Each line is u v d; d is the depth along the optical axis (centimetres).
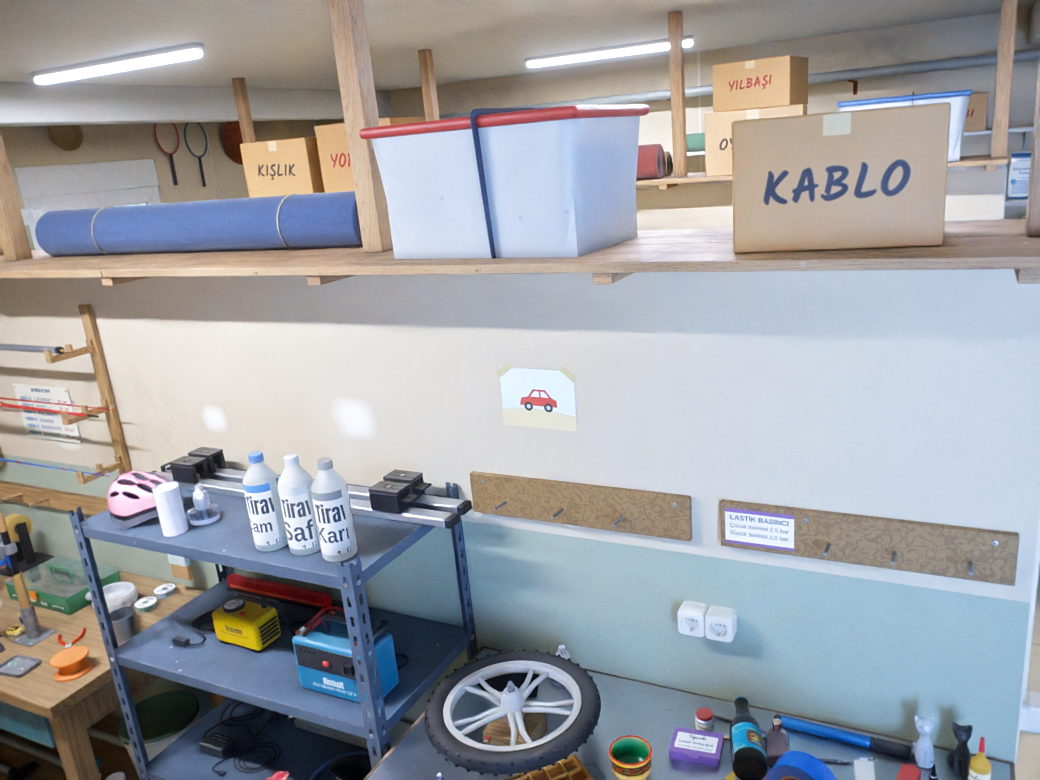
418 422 219.1
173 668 225.2
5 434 307.0
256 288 230.3
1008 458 158.3
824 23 524.5
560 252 172.1
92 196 650.1
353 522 210.4
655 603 203.3
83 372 275.5
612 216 182.5
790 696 194.5
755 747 173.1
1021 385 153.5
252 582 258.9
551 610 218.3
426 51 476.2
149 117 543.9
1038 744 300.3
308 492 191.9
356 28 195.6
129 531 216.6
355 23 195.2
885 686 183.2
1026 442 156.0
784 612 188.7
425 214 184.9
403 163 182.8
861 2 441.0
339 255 210.3
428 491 224.7
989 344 153.8
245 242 237.6
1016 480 158.8
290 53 446.8
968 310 153.7
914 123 140.5
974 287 152.1
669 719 196.6
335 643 203.3
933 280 154.8
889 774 174.6
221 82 564.6
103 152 653.2
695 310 176.7
